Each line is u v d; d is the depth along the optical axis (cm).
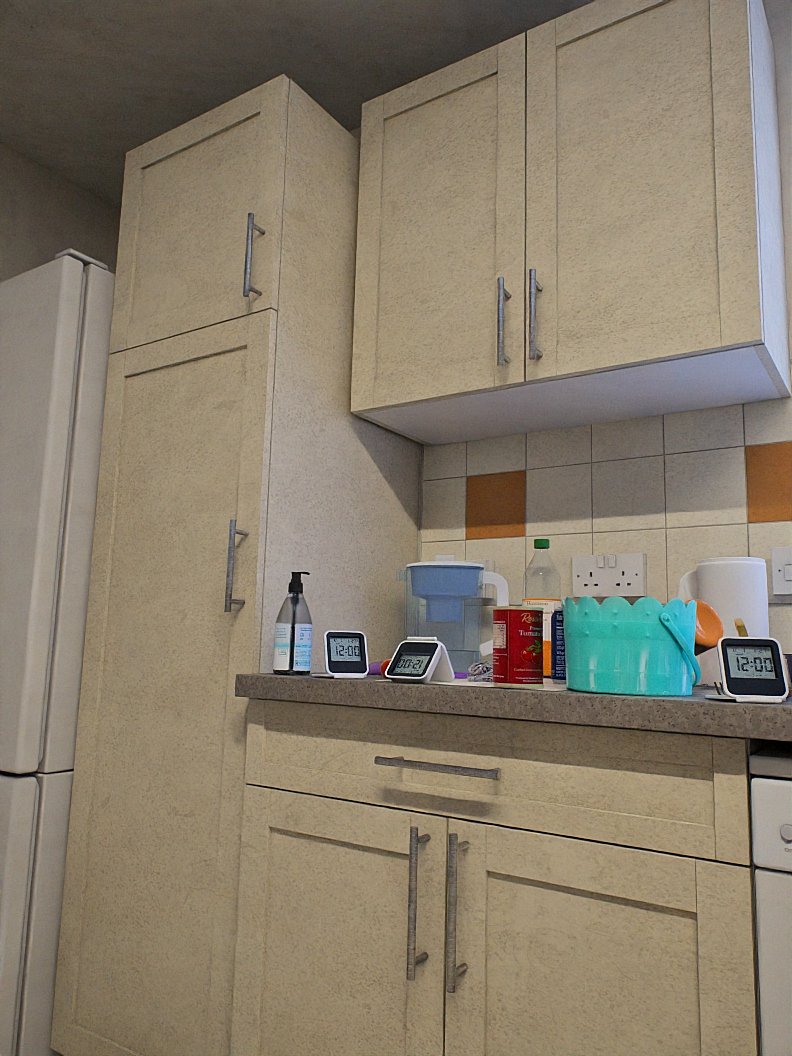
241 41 190.7
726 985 90.1
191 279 167.3
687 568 155.1
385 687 117.3
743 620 135.2
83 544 175.8
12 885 157.7
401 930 115.0
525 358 146.0
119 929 152.2
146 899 149.2
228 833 139.0
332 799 124.1
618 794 100.5
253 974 127.9
